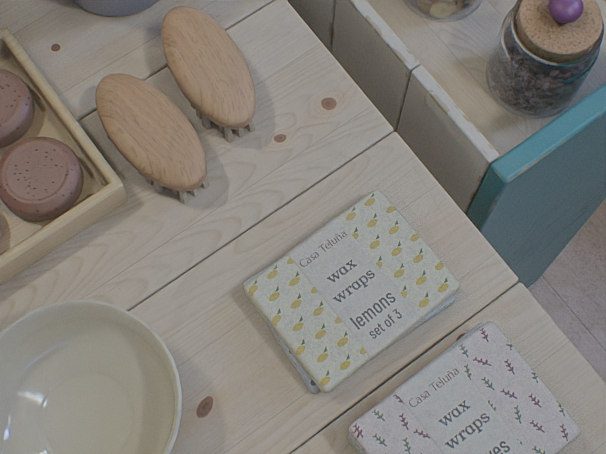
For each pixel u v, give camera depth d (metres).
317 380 0.654
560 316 1.511
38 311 0.634
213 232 0.716
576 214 1.148
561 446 0.630
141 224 0.717
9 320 0.689
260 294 0.673
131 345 0.665
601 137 0.817
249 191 0.728
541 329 0.697
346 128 0.749
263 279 0.677
